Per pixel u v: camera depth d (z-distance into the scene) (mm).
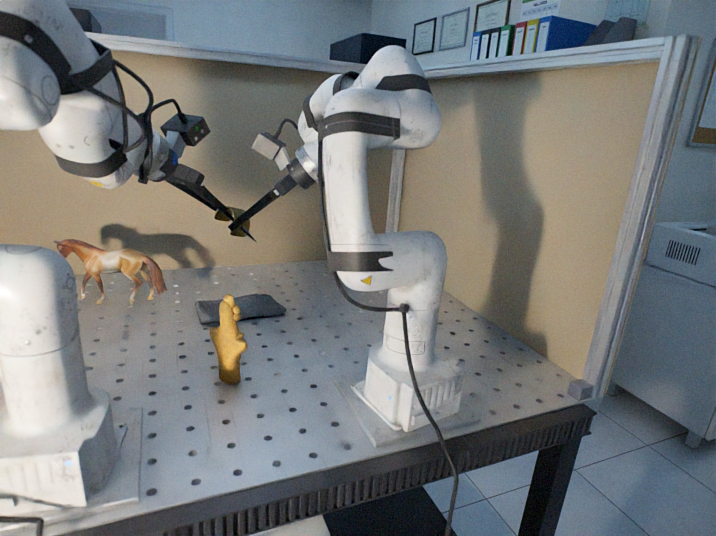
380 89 636
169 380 753
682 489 1766
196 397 714
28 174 1059
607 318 750
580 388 771
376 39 3678
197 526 505
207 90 1156
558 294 881
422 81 639
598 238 790
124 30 6841
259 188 1288
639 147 681
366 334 968
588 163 800
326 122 590
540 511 875
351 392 744
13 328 454
